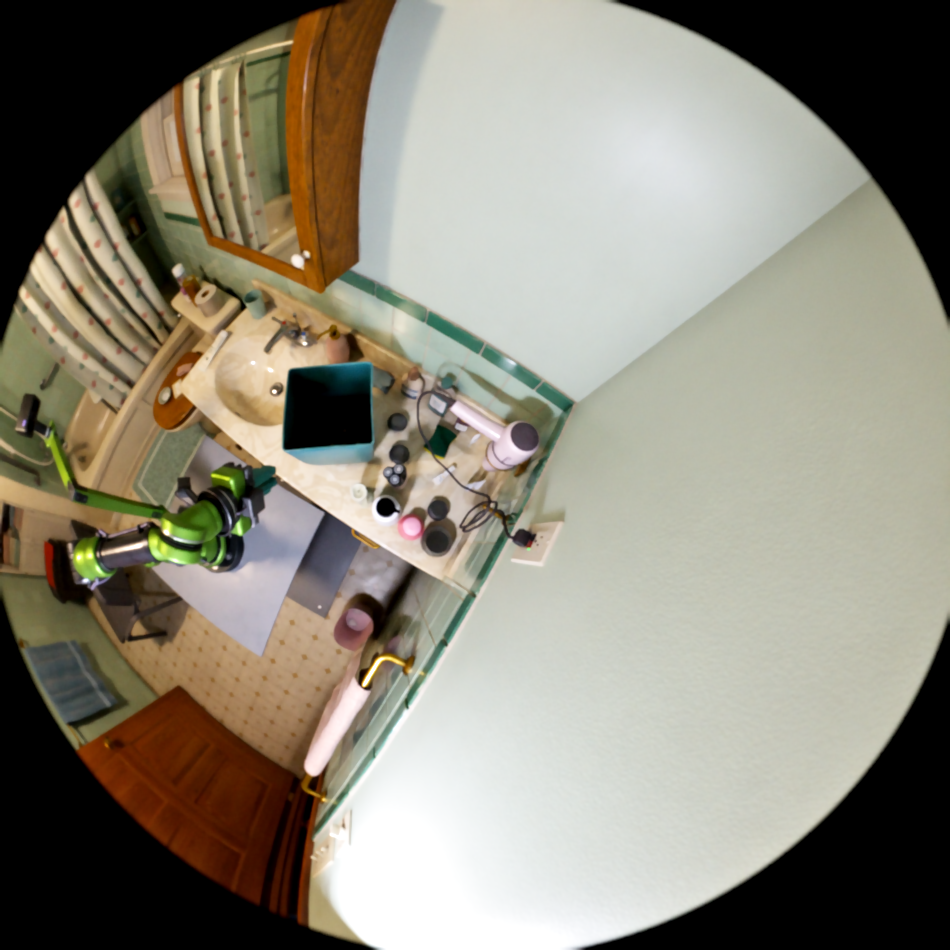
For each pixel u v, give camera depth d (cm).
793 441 13.0
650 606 18.9
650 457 29.8
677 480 23.9
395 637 93.4
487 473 94.5
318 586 143.3
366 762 38.9
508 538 55.4
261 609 67.3
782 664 7.3
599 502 35.0
